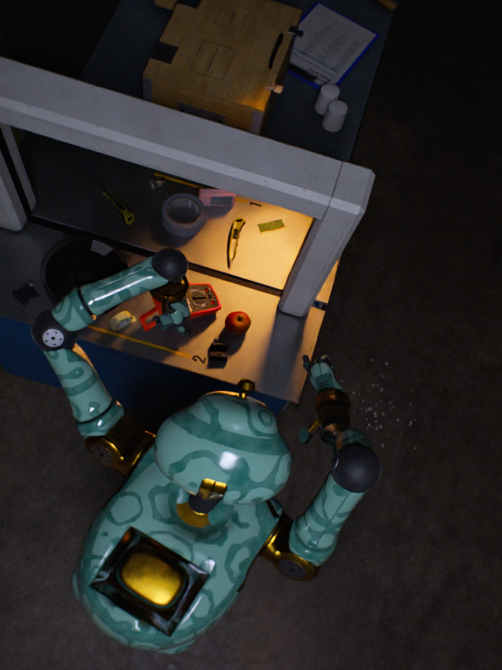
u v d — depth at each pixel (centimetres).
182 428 76.5
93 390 106.0
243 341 159.8
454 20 321.4
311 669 205.0
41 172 169.9
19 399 224.3
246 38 160.8
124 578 95.8
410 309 257.7
